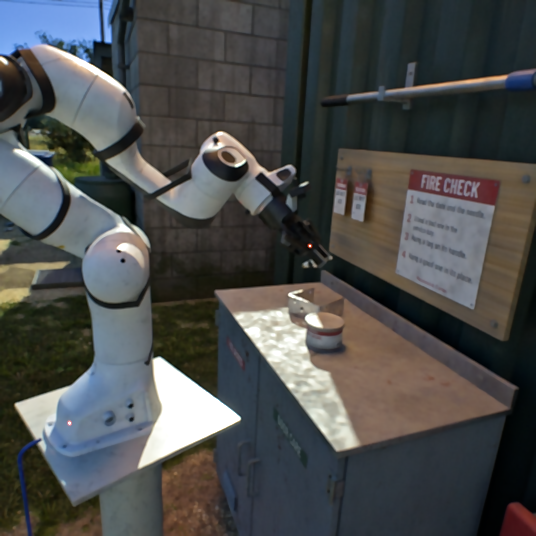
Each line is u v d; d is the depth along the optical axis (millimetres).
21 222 719
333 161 1711
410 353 1192
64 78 702
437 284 1136
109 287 702
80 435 799
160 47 3319
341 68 1615
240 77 3606
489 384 1009
